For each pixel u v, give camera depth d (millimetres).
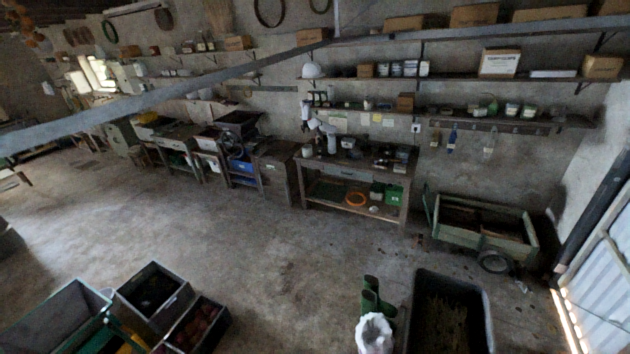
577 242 1792
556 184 2225
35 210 3920
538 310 1945
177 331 1918
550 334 1802
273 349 1903
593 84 1806
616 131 1639
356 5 2273
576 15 1530
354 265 2465
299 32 2409
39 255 3044
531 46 1861
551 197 2295
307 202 3255
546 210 2359
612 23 1267
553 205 2252
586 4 1496
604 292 1579
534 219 2462
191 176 4337
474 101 2208
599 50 1711
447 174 2654
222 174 3730
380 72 2298
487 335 1340
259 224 3113
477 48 2016
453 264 2362
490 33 1506
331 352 1846
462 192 2674
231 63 3299
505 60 1805
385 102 2587
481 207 2535
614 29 1481
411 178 2279
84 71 5302
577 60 1784
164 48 3440
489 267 2237
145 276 2473
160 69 4062
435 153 2603
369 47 2397
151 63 4096
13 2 1535
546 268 2191
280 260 2609
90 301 1818
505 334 1830
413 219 2915
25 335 1617
